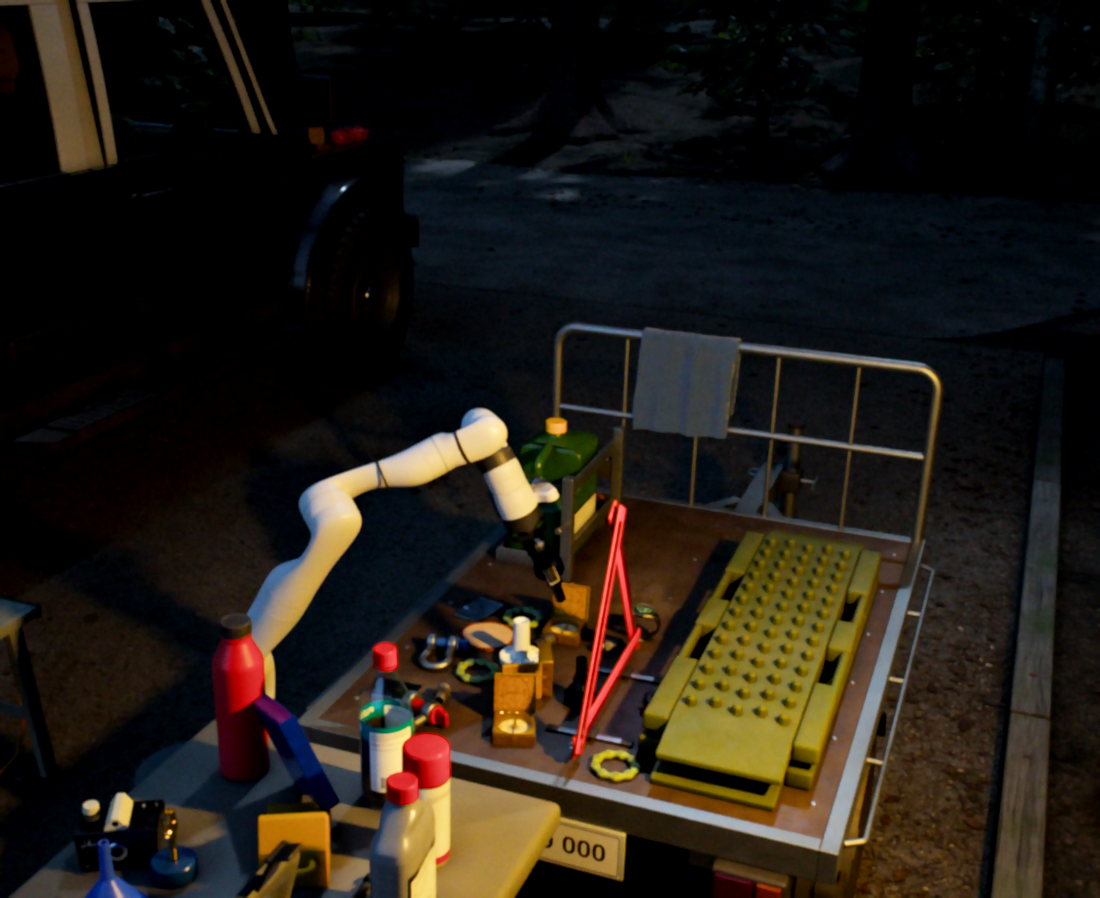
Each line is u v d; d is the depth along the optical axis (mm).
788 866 2102
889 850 3078
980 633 4080
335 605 4170
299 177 5671
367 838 1867
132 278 4722
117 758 3364
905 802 3255
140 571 4369
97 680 3718
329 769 2022
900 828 3157
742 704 2310
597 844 2217
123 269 4671
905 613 2830
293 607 2457
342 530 2355
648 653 2645
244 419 5791
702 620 2599
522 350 6878
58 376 4438
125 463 5273
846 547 2950
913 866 3026
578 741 2250
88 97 4488
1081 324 7473
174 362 5037
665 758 2201
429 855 1657
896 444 5656
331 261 5839
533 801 1956
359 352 6092
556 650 2649
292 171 5612
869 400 6213
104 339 4632
